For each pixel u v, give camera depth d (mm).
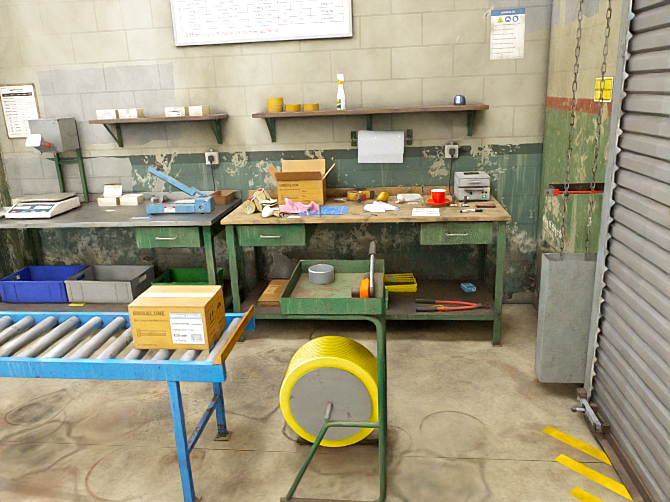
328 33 3491
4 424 2686
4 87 3838
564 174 3114
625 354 2171
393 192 3739
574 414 2575
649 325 1994
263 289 3823
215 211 3483
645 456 2002
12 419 2726
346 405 2044
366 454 2356
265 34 3535
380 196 3546
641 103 2011
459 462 2281
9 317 2436
